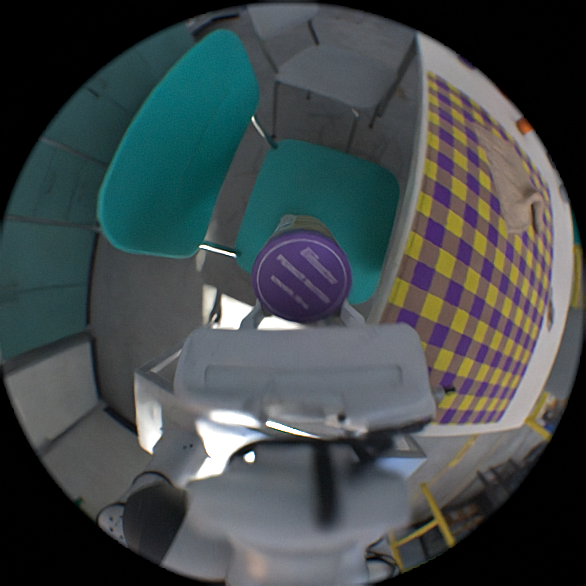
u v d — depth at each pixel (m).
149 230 0.206
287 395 0.104
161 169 0.182
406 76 0.688
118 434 0.993
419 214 0.201
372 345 0.136
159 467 0.283
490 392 0.230
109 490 0.503
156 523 0.053
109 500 0.431
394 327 0.145
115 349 1.087
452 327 0.218
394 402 0.104
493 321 0.212
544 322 0.202
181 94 0.135
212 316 1.005
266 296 0.166
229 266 0.964
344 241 0.490
